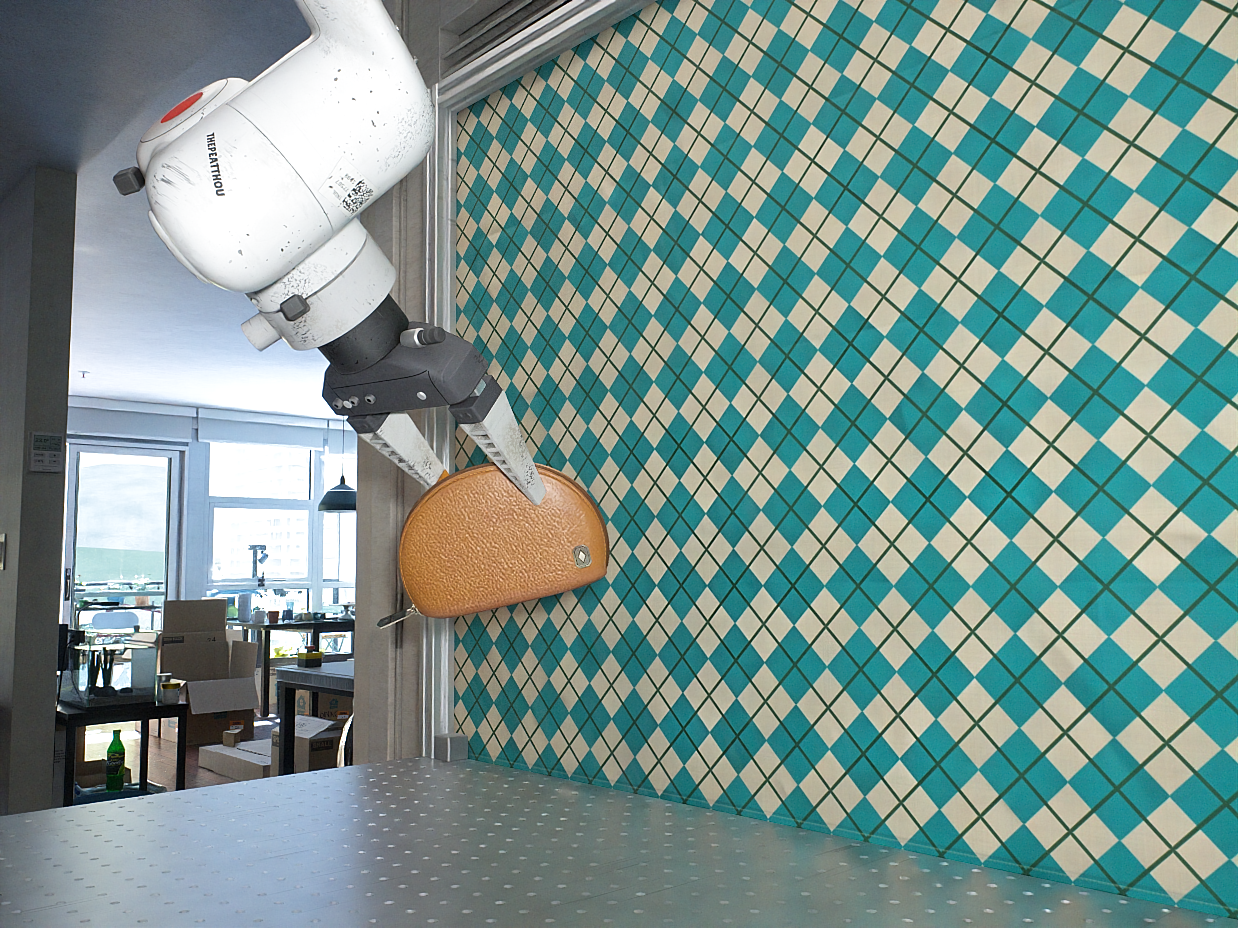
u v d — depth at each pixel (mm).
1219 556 654
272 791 1042
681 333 1004
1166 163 690
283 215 478
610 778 1039
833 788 850
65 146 3209
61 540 3317
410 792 1031
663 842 831
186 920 655
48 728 3252
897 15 848
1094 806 700
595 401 1088
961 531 781
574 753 1080
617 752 1034
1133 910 655
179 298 5756
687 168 1011
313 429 10223
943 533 792
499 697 1177
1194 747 658
